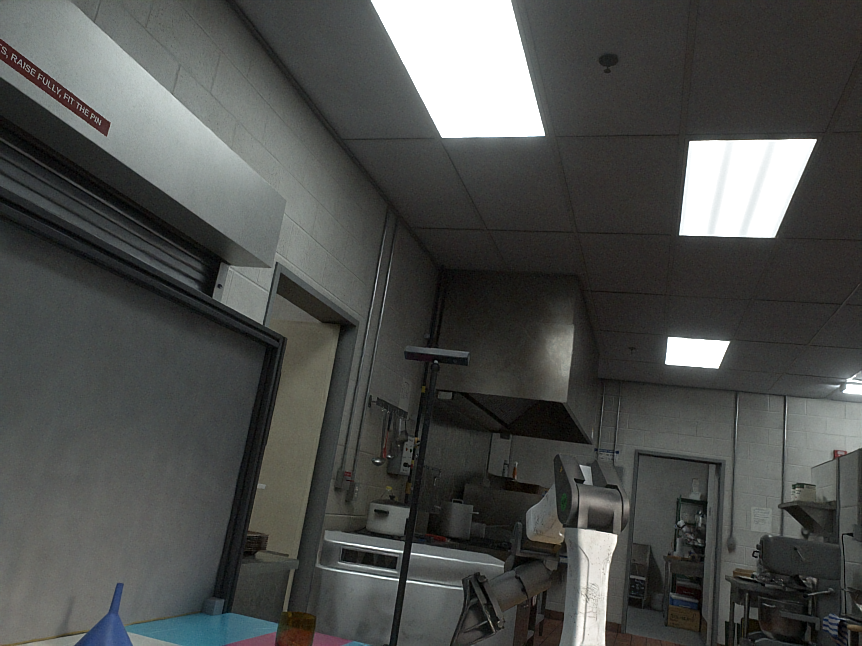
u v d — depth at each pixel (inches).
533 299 216.26
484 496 268.87
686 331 255.66
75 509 54.77
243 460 75.54
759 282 197.51
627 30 106.41
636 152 140.23
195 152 92.69
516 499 265.18
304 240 142.80
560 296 214.08
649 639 320.60
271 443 164.43
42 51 69.70
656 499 483.37
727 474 331.41
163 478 63.99
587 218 173.94
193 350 66.82
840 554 202.92
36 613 52.14
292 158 136.08
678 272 199.67
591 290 227.07
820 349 252.24
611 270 206.66
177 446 65.75
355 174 163.47
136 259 56.67
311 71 129.82
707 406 341.99
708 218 163.25
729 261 186.45
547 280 216.64
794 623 200.23
